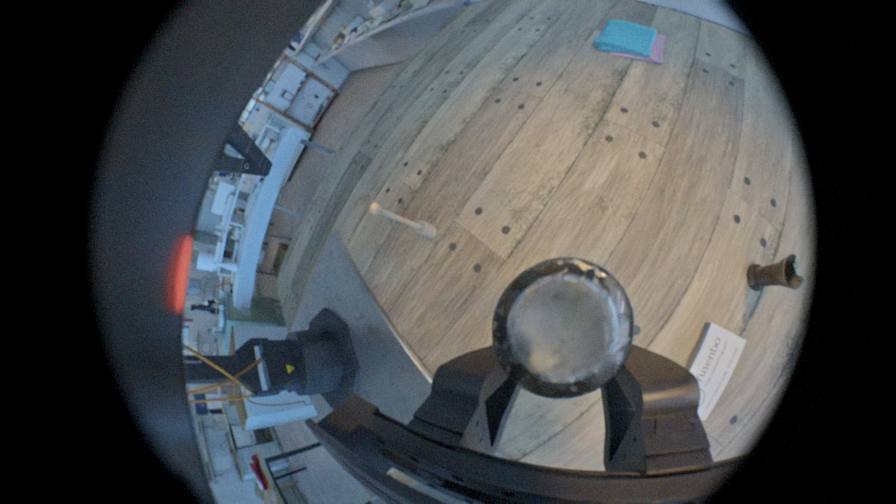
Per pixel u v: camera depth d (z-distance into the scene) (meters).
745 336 0.083
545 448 0.167
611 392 0.067
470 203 0.291
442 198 0.318
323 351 0.315
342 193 0.485
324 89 3.059
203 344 2.512
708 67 0.121
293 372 0.274
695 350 0.114
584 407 0.163
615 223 0.192
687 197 0.149
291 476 1.806
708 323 0.111
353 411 0.061
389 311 0.325
